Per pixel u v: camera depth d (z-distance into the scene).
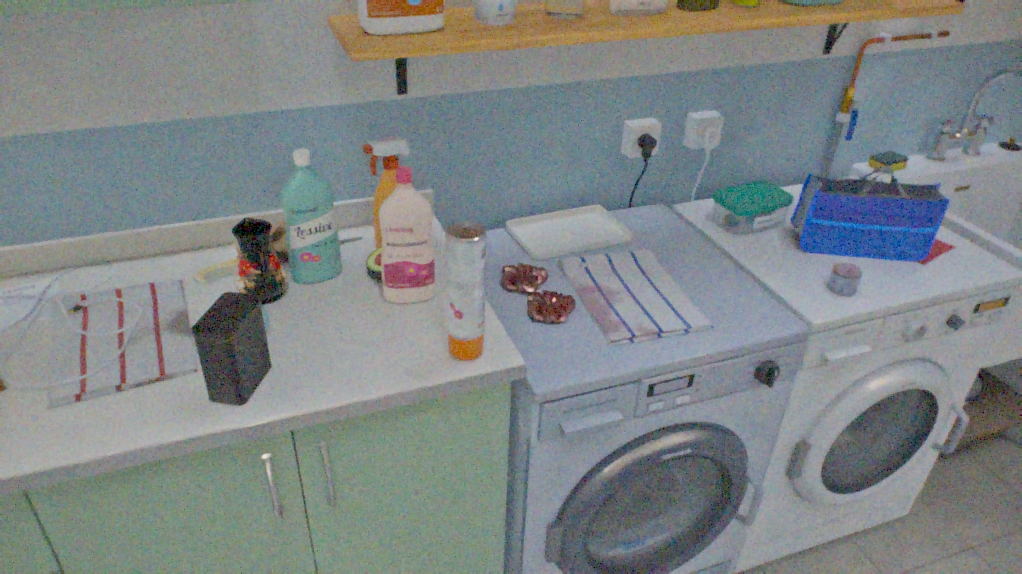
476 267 1.206
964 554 2.084
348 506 1.395
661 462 1.508
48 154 1.417
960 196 2.233
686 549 1.736
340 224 1.692
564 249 1.704
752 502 1.646
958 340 1.760
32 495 1.141
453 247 1.186
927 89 2.138
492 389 1.366
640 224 1.854
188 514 1.269
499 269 1.661
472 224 1.221
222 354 1.144
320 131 1.579
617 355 1.417
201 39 1.405
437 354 1.325
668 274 1.663
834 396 1.700
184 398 1.213
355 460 1.339
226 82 1.461
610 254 1.691
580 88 1.743
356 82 1.551
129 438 1.136
